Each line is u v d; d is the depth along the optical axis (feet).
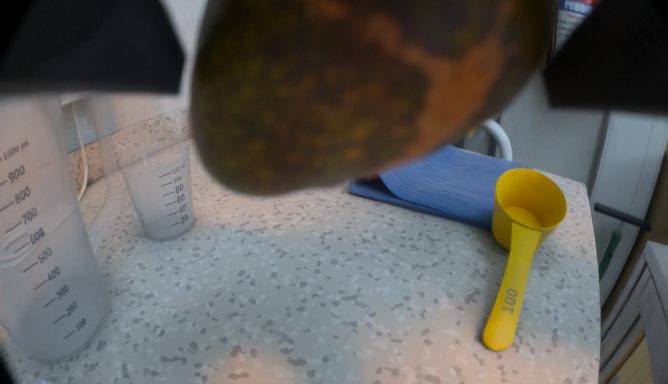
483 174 1.195
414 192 1.044
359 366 0.547
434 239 0.880
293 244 0.858
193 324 0.610
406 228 0.925
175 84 0.193
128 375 0.473
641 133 2.443
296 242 0.865
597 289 0.668
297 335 0.607
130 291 0.669
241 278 0.740
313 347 0.583
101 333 0.545
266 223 0.939
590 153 3.076
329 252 0.832
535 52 0.165
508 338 0.560
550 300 0.658
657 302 0.656
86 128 1.129
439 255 0.820
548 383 0.471
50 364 0.432
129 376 0.472
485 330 0.580
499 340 0.561
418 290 0.715
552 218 0.795
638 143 2.506
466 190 1.080
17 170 0.320
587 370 0.473
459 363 0.542
